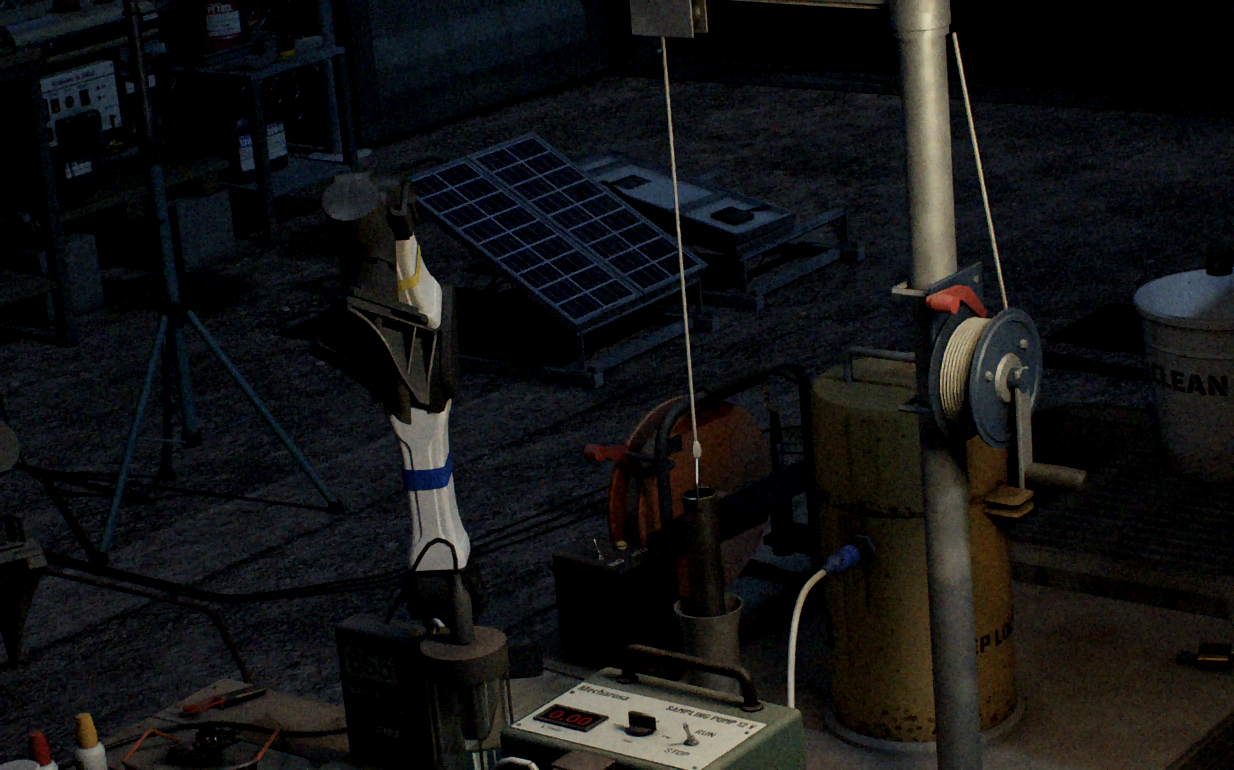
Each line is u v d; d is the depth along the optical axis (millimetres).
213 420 6226
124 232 7518
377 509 5594
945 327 2886
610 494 3639
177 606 5193
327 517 5574
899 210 7437
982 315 2937
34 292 6761
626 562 3556
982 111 8445
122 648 5023
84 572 5400
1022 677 3492
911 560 3245
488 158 6588
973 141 2876
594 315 6223
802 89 8947
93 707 4786
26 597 2707
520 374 6332
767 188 7776
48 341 6936
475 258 7338
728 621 3214
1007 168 7765
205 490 5790
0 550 2671
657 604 3590
